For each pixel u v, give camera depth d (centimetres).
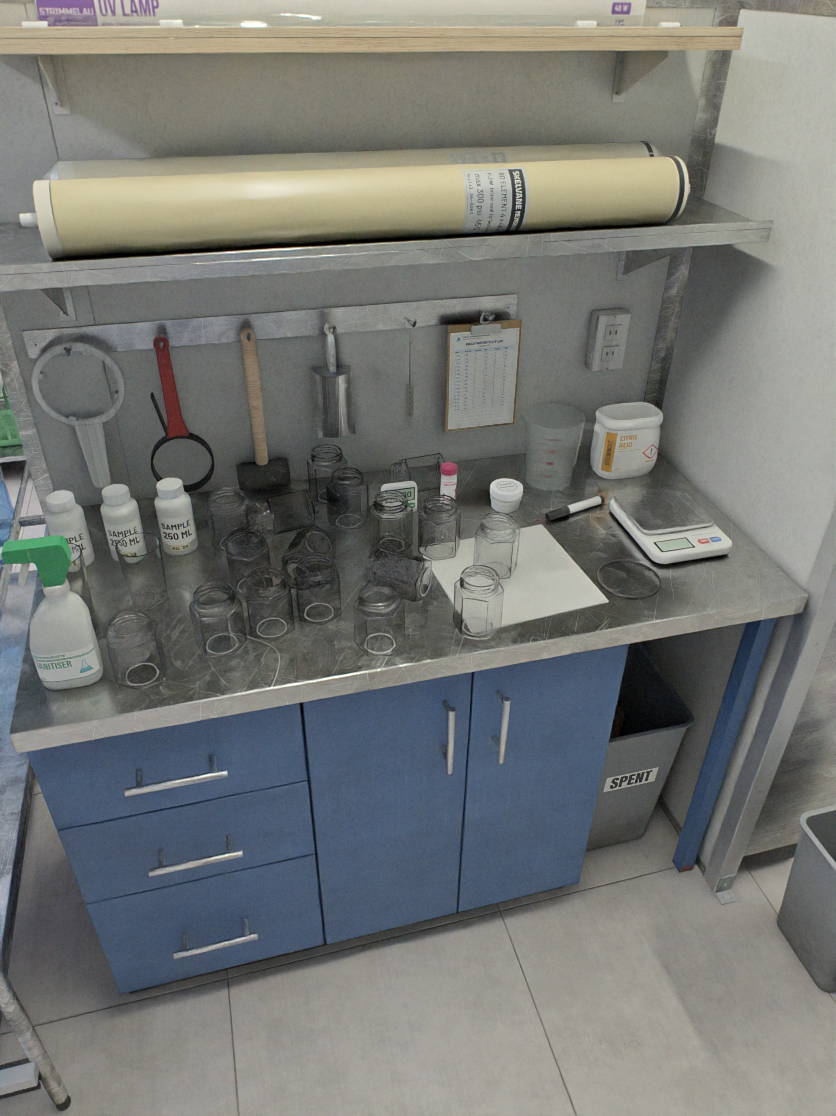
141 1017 166.5
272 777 136.4
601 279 164.9
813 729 165.2
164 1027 165.0
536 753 151.2
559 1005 169.6
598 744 154.6
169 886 145.5
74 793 126.9
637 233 130.4
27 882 190.5
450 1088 156.8
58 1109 152.5
